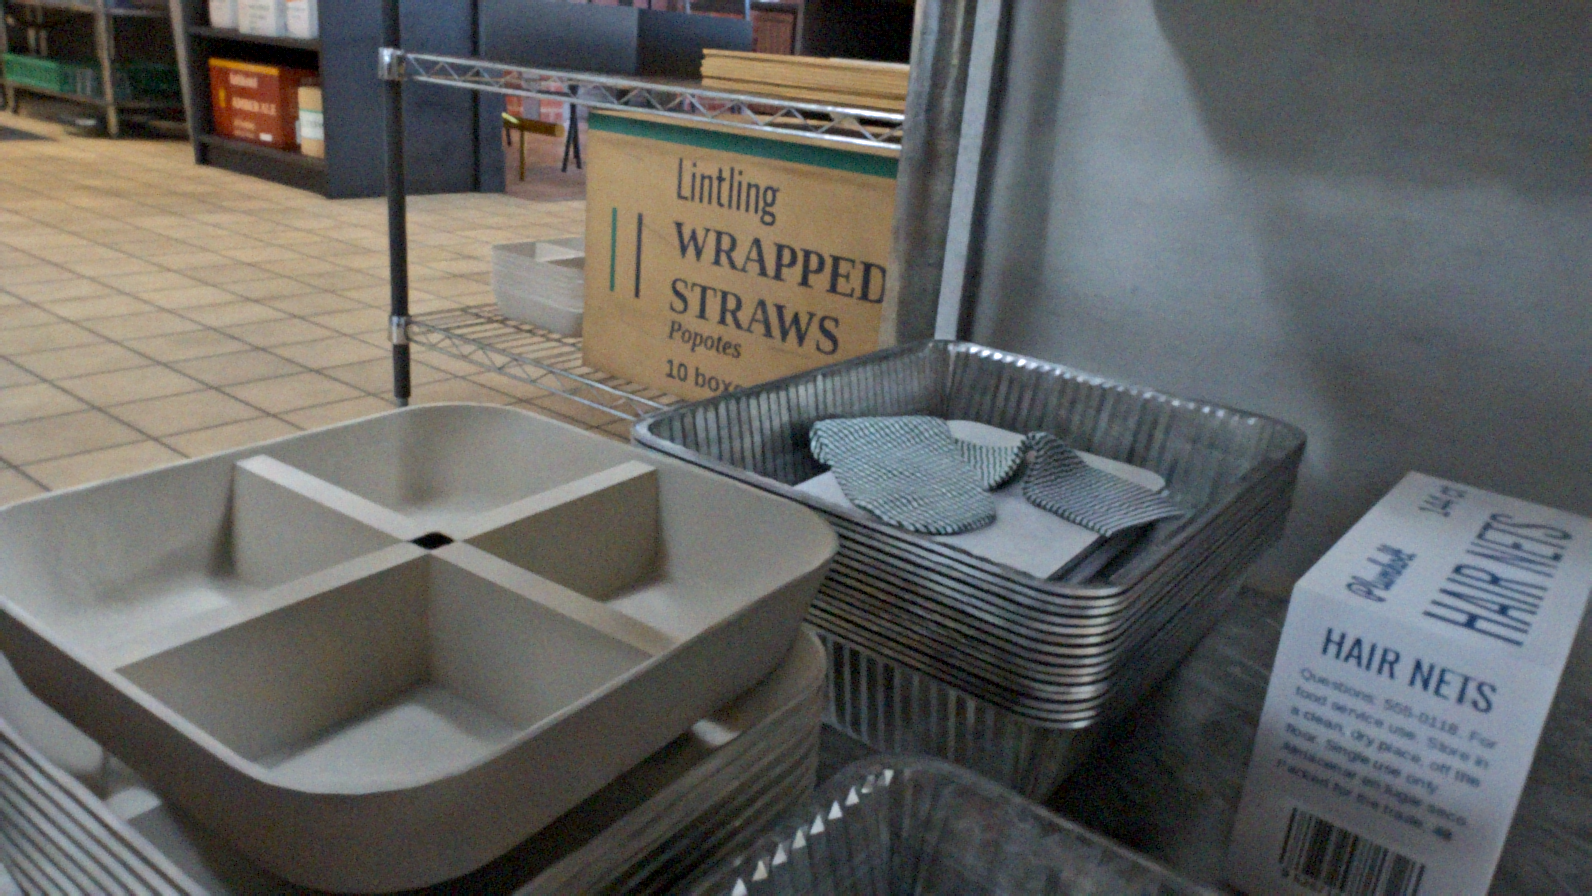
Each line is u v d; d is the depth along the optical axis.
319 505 0.392
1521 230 0.660
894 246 0.803
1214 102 0.747
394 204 1.554
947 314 0.886
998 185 0.852
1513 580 0.442
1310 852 0.437
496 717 0.346
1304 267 0.735
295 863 0.265
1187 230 0.775
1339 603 0.411
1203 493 0.694
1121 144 0.790
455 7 3.540
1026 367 0.761
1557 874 0.488
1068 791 0.512
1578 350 0.656
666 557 0.447
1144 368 0.814
